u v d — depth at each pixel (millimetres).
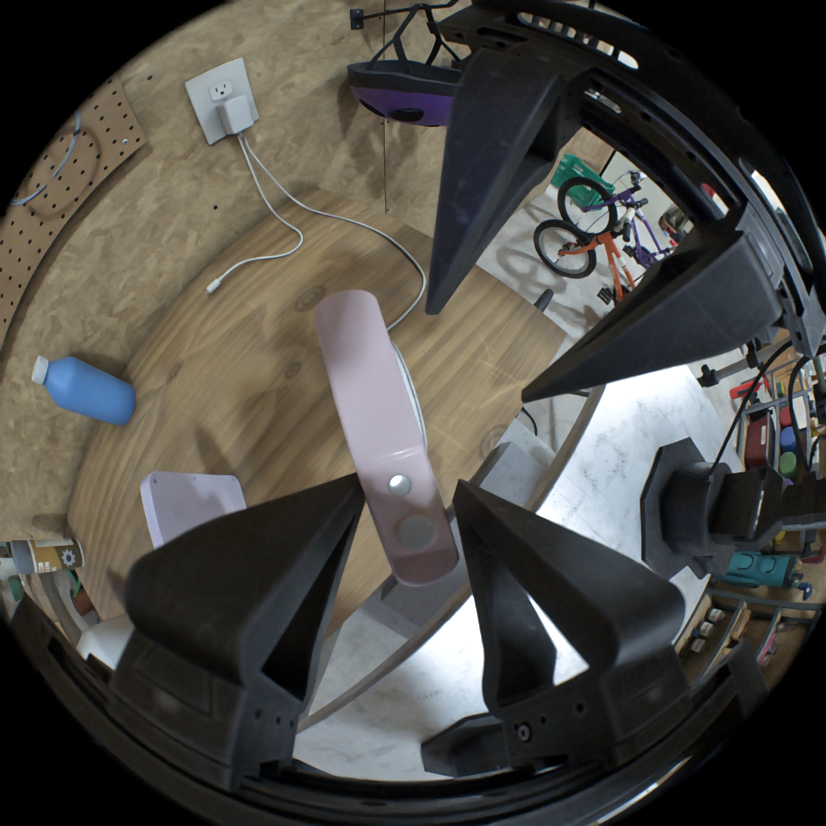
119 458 273
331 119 284
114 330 251
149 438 284
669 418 288
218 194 265
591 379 57
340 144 353
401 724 192
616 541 251
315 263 348
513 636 51
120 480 266
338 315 77
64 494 225
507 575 66
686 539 200
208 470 283
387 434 74
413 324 331
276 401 304
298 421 301
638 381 296
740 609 464
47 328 116
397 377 77
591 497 261
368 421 74
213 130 158
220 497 233
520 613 56
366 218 372
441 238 58
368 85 184
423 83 165
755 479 133
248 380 308
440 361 323
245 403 302
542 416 1215
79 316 170
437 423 307
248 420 298
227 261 349
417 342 327
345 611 258
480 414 312
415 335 328
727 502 167
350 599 262
